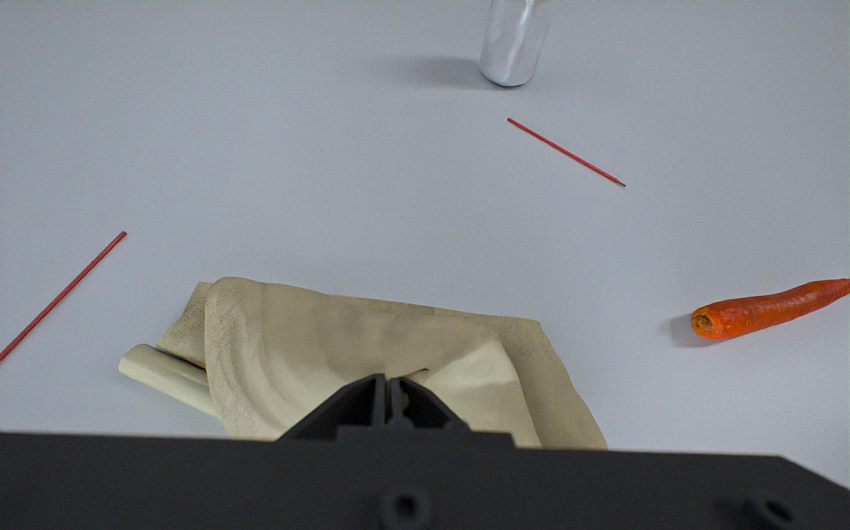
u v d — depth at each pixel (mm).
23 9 429
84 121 337
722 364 263
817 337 283
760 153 408
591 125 407
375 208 313
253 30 450
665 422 237
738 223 344
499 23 377
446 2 542
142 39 418
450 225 310
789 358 271
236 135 346
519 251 302
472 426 173
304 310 167
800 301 275
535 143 381
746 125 436
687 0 632
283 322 161
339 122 370
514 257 298
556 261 300
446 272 284
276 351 146
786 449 235
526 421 179
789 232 343
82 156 314
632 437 230
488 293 277
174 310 247
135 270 261
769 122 444
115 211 287
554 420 218
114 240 269
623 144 394
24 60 378
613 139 397
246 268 270
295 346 142
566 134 394
